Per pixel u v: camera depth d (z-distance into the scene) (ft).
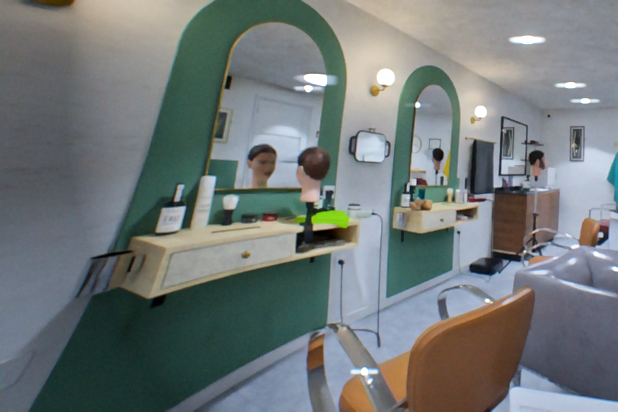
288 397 4.477
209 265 3.728
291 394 4.529
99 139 3.653
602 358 3.531
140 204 3.853
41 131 3.397
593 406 0.999
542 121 19.676
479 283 10.051
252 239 4.184
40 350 3.464
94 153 3.626
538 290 4.261
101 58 3.688
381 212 7.890
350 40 7.195
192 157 4.291
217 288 4.494
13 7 3.343
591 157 18.089
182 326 4.181
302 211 5.847
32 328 3.419
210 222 4.448
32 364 3.445
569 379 3.726
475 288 4.141
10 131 3.289
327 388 2.891
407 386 2.198
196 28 4.378
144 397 3.971
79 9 3.604
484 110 12.098
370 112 7.737
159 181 3.991
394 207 8.218
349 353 2.500
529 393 1.023
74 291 3.233
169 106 4.094
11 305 3.333
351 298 6.785
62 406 3.563
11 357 3.366
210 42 4.528
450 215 8.943
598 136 18.142
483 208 12.836
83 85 3.586
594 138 18.214
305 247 5.287
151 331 3.961
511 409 0.938
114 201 3.733
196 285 4.290
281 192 5.486
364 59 7.590
